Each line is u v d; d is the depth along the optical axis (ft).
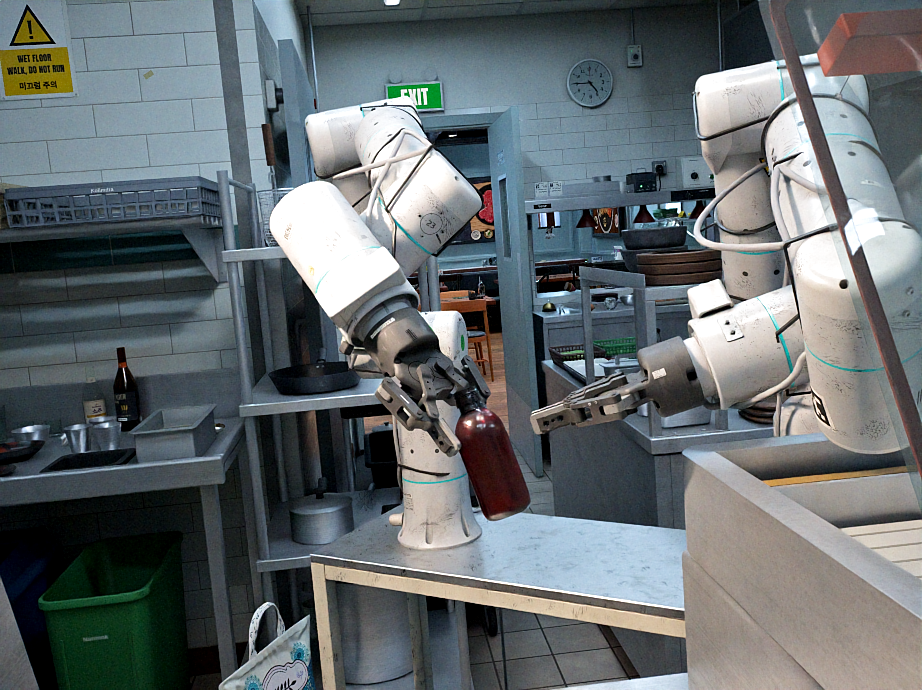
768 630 2.399
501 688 9.089
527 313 16.105
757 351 2.809
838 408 2.603
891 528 2.788
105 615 7.578
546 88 18.657
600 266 8.674
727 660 2.728
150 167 9.203
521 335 16.740
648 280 7.266
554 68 18.625
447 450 3.051
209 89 9.172
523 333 16.485
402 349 3.163
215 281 9.255
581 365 10.611
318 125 4.607
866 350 2.390
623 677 9.121
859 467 3.018
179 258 9.338
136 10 9.014
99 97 9.075
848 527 2.879
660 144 19.037
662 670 7.522
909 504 2.891
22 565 8.133
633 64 18.650
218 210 8.590
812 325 2.454
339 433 11.489
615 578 4.631
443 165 3.531
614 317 16.921
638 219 18.441
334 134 4.601
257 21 9.448
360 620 8.242
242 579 9.806
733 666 2.683
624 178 19.045
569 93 18.608
